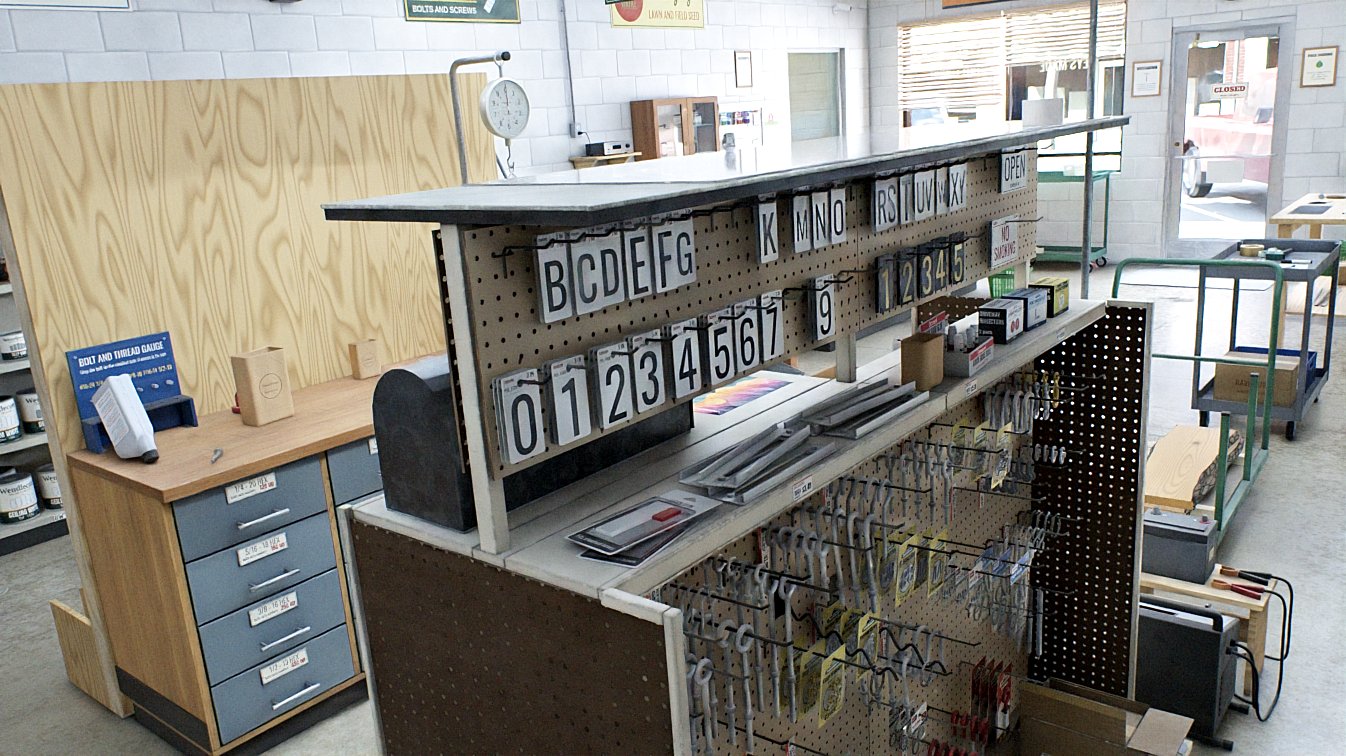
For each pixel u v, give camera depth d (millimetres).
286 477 2949
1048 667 2797
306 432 3063
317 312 3632
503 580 1259
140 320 3164
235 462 2827
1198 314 5021
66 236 2977
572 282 1258
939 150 1593
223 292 3358
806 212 1653
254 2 5764
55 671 3604
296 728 3116
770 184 1255
